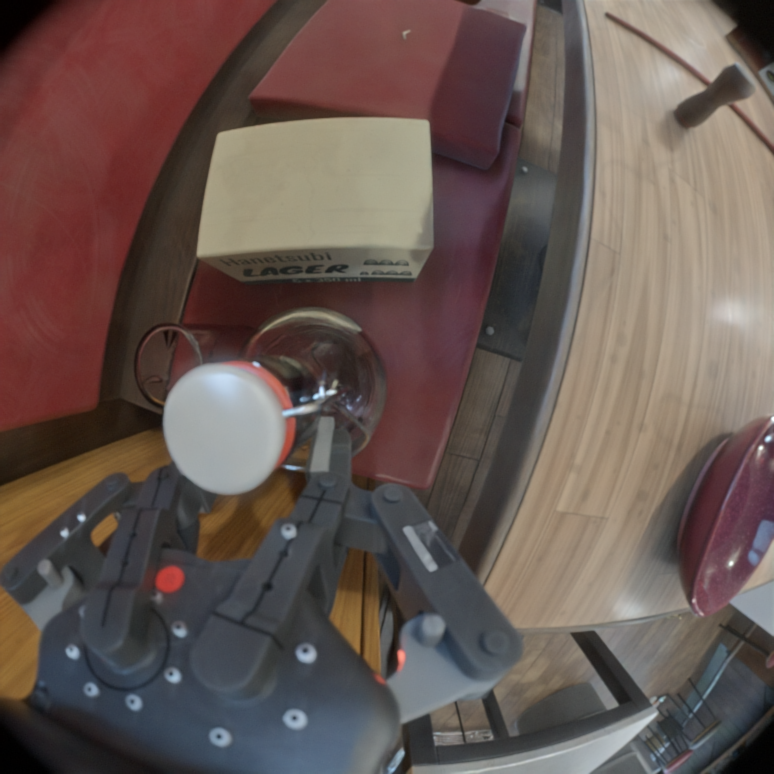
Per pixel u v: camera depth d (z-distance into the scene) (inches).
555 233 4.78
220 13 7.04
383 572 3.41
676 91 3.64
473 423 32.51
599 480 4.40
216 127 13.23
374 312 14.49
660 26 3.26
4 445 7.15
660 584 4.78
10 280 5.24
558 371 4.20
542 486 4.36
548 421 4.28
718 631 41.88
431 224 9.44
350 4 10.49
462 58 11.26
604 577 4.63
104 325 10.73
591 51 3.59
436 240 14.24
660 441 4.39
